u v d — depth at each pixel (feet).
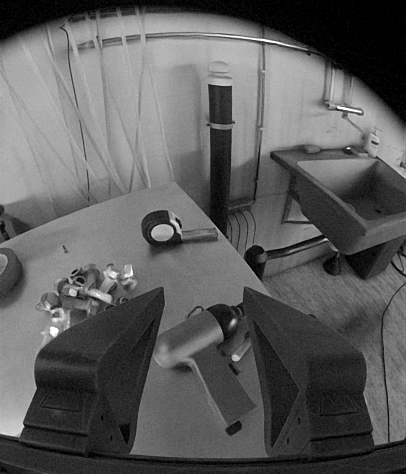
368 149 3.264
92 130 2.429
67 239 2.017
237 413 1.204
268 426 0.337
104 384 0.268
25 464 0.215
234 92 2.399
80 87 1.970
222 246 1.815
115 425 0.304
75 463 0.214
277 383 0.347
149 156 2.915
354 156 3.271
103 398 0.267
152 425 1.315
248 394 1.333
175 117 2.565
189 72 2.099
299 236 5.062
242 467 0.197
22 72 1.603
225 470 0.197
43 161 2.520
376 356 4.631
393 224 2.440
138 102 2.102
